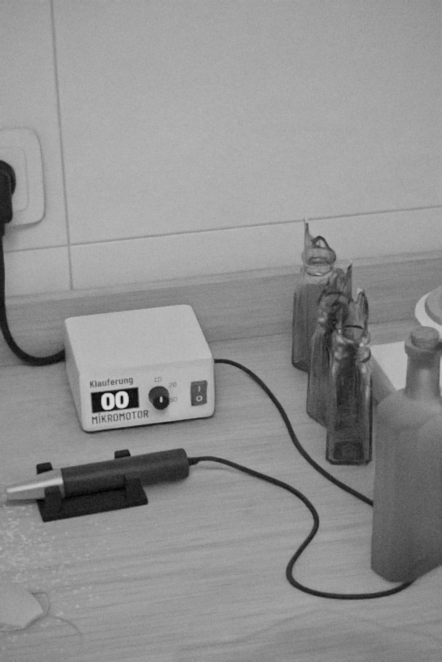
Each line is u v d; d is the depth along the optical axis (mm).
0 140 1307
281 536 1164
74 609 1094
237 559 1141
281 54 1334
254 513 1191
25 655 1051
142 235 1385
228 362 1354
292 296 1420
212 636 1065
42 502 1198
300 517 1185
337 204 1409
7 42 1280
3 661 1046
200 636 1065
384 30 1342
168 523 1182
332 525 1175
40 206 1341
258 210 1396
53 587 1116
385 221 1427
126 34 1298
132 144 1344
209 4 1300
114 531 1174
